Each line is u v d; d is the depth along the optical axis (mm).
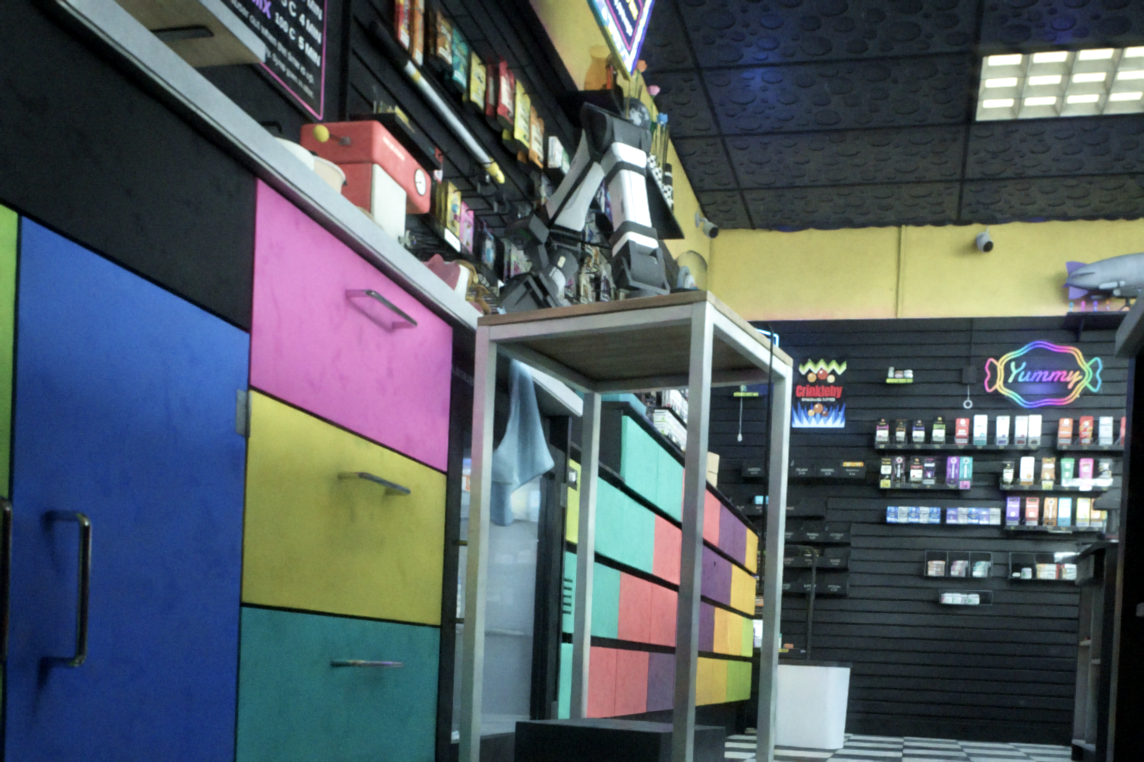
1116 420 6201
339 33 2451
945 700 6407
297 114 2306
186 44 1793
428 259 2892
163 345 1070
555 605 2298
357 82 2499
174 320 1084
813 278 6547
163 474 1079
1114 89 4898
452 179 3017
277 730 1298
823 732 5075
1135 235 6186
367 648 1502
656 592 3649
